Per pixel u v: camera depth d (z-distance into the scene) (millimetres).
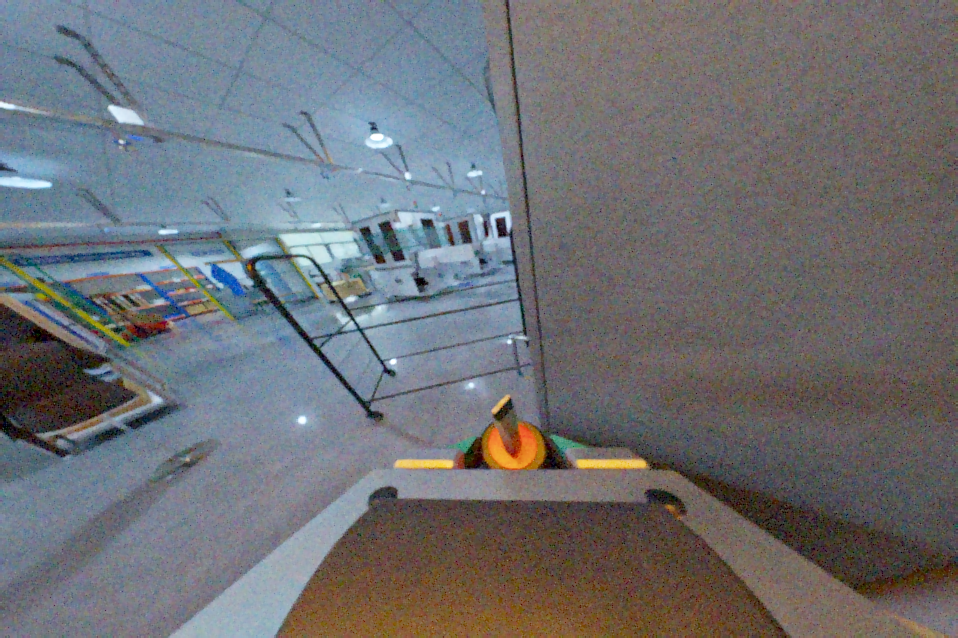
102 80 1509
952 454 157
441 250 3231
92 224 3002
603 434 326
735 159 126
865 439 176
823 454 198
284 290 6032
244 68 1579
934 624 217
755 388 192
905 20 87
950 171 100
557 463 81
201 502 946
